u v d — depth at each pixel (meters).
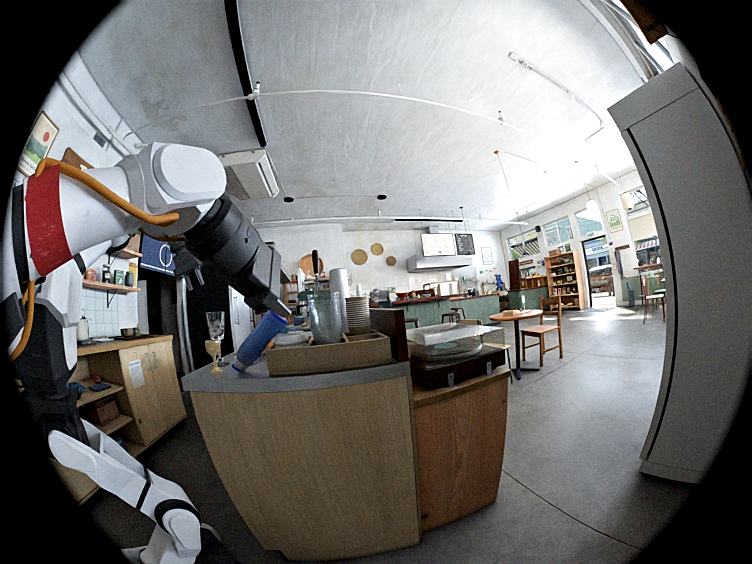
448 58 1.664
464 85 2.058
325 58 1.593
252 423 0.475
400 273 7.838
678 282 0.370
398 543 0.488
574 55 1.116
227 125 2.168
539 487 0.641
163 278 2.792
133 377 0.862
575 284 5.713
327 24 1.175
